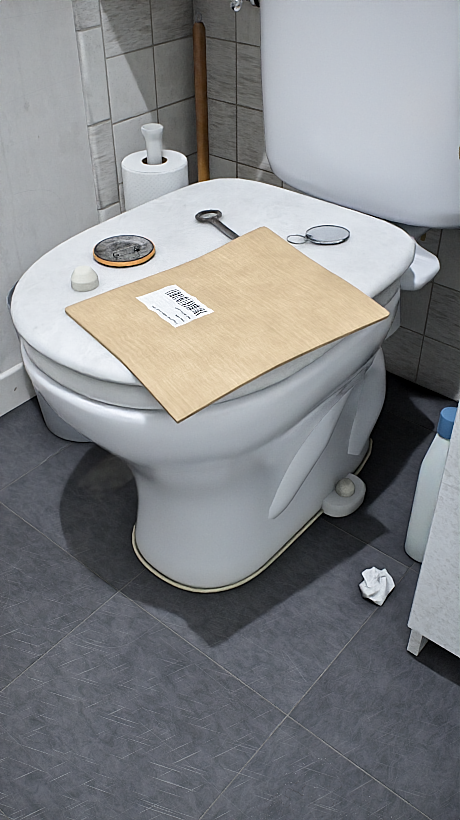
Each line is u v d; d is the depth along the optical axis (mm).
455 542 820
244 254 884
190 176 1546
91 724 929
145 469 891
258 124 1404
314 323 781
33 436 1360
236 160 1483
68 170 1307
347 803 852
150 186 1236
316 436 1065
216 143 1494
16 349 1381
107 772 882
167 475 894
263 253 885
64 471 1288
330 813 843
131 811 846
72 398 786
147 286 836
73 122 1274
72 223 1363
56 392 799
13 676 982
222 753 900
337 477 1219
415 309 1382
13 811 846
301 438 1038
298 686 969
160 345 746
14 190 1238
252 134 1425
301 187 1130
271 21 1021
